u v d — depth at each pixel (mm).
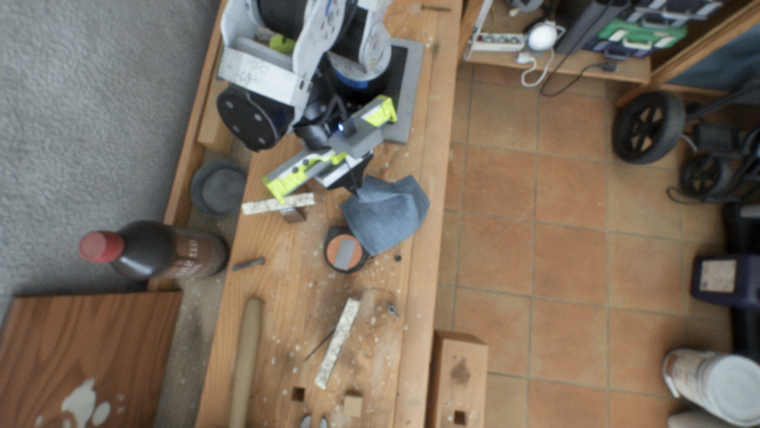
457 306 1332
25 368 352
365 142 295
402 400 481
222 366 491
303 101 288
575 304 1331
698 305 1327
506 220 1399
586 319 1319
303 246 526
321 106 331
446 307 1331
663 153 1225
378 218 486
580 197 1417
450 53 591
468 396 482
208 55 596
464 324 1318
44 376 370
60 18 359
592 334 1308
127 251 356
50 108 365
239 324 503
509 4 1358
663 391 1265
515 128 1480
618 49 1275
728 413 1066
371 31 396
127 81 463
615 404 1258
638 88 1356
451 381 486
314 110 330
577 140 1468
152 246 379
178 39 557
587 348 1298
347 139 298
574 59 1307
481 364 490
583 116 1490
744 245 1303
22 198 346
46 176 369
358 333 499
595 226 1392
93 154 427
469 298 1338
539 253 1372
